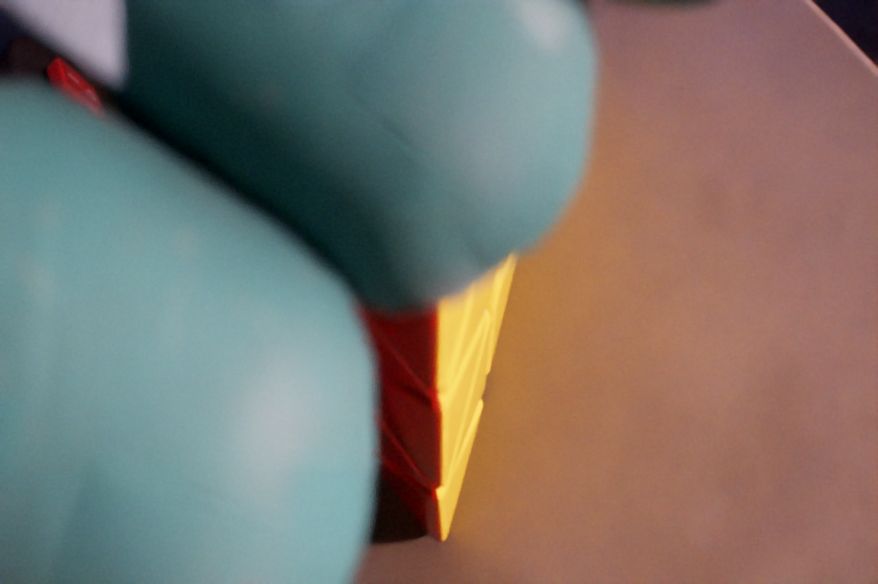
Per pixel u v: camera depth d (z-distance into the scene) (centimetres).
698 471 11.9
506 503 13.2
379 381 9.3
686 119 12.9
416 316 6.9
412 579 13.8
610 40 13.7
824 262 11.5
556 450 13.0
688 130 12.8
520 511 13.1
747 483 11.5
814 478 11.0
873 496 10.5
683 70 13.0
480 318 9.7
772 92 12.2
